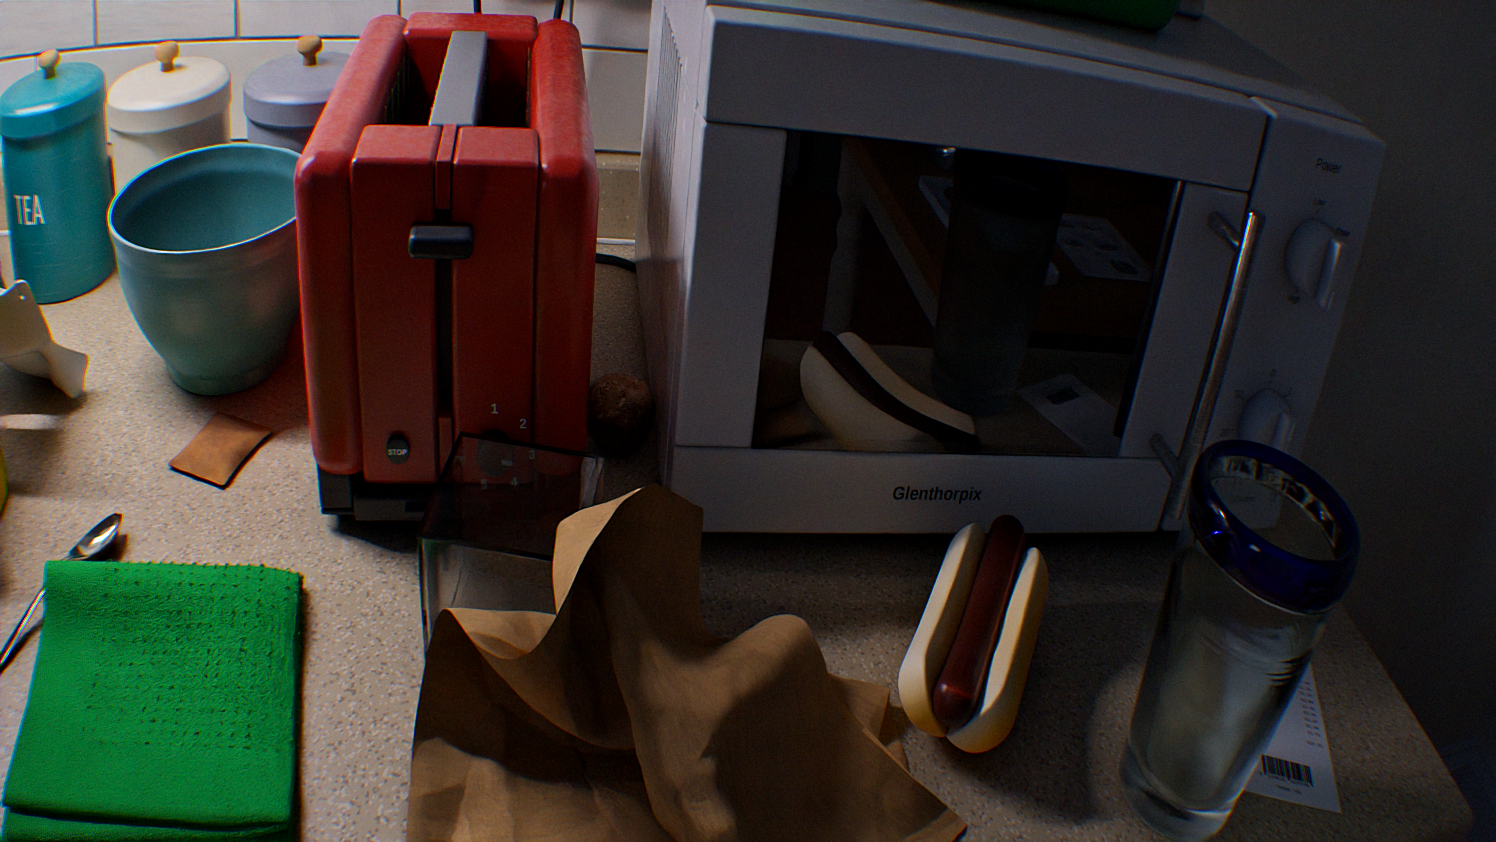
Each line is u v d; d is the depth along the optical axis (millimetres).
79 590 468
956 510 634
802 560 628
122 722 433
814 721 504
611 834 451
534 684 427
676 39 627
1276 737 554
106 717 432
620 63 887
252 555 555
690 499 598
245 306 625
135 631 471
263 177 724
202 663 471
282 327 669
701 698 444
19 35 753
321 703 485
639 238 842
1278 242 592
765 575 613
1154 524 669
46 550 520
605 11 865
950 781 509
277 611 503
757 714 466
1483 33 1010
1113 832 493
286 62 746
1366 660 617
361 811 442
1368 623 1405
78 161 702
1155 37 644
